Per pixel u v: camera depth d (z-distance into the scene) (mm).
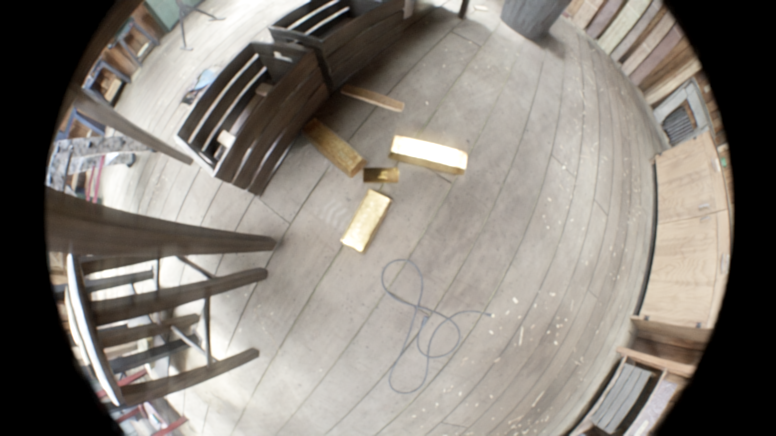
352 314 615
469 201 678
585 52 927
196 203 656
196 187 667
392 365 590
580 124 762
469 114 732
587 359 569
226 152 418
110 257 169
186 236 254
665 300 335
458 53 789
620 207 701
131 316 133
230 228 646
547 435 477
